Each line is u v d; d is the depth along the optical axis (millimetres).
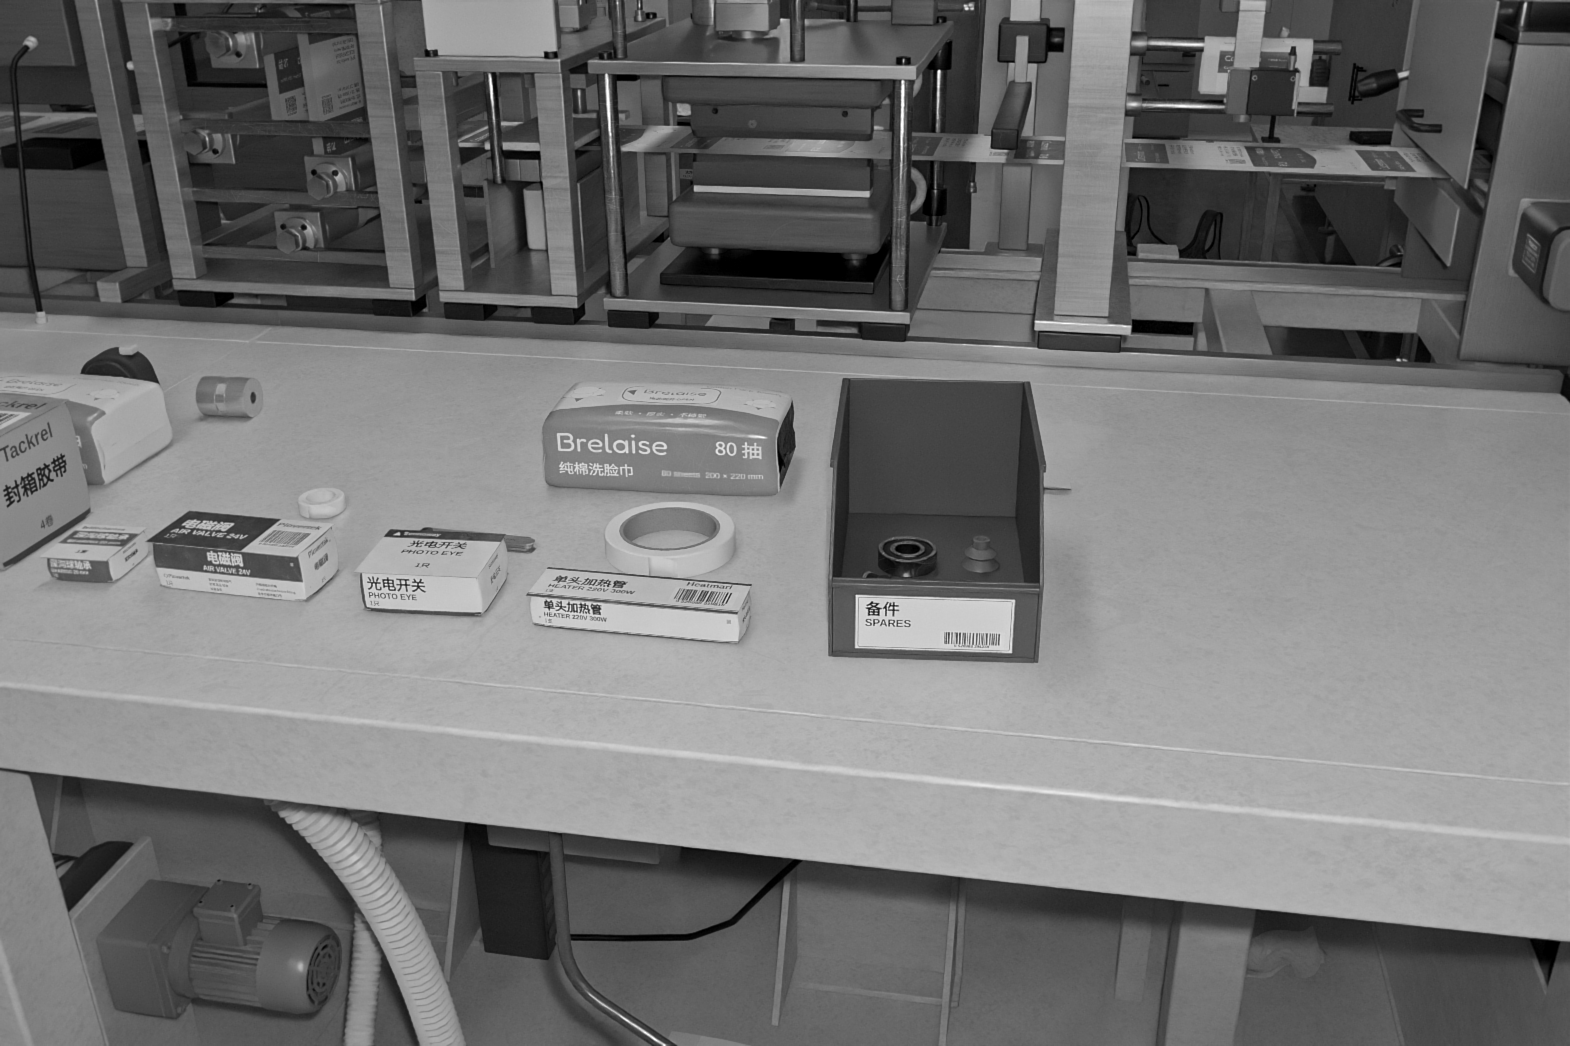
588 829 969
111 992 1525
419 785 980
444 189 1657
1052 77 4132
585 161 1766
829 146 1770
